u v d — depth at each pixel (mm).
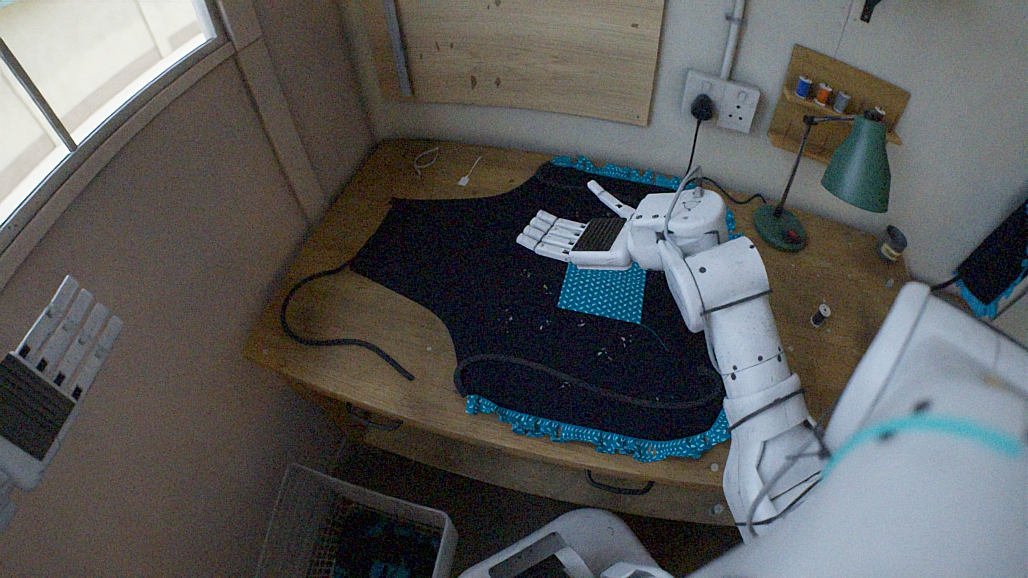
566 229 616
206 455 726
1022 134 463
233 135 676
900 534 53
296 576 1067
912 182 741
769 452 350
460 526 1269
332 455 1308
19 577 244
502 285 838
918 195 758
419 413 690
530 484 1150
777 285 815
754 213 923
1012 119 458
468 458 1201
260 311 888
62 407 174
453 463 1193
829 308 773
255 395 900
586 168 1041
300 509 1123
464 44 876
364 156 1192
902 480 64
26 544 267
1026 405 51
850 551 59
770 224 892
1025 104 416
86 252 401
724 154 942
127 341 508
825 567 60
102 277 440
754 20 638
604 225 575
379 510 1297
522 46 851
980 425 55
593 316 789
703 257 408
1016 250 597
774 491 334
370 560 1116
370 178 1065
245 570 831
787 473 337
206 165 629
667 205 474
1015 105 433
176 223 590
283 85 769
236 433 832
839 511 74
